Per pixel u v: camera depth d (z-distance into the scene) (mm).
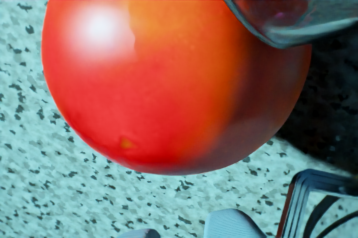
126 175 213
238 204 204
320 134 172
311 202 192
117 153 121
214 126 114
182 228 224
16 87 200
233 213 84
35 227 257
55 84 121
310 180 141
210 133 115
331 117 166
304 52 122
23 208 250
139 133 115
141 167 125
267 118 119
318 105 165
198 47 107
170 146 116
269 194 196
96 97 114
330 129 169
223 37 108
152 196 216
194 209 214
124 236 87
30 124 211
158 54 107
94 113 116
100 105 114
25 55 188
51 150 217
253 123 118
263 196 197
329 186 146
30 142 218
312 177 142
